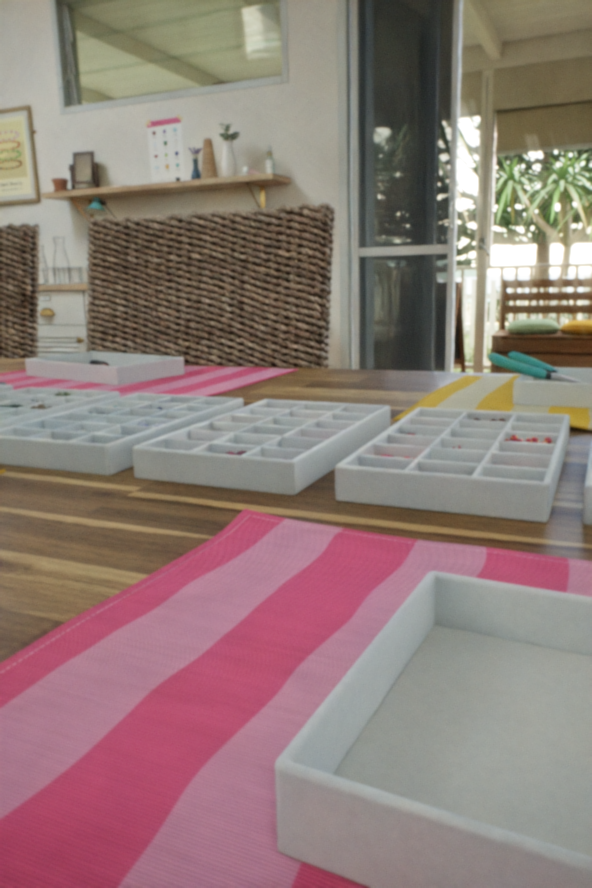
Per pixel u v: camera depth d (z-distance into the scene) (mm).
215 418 599
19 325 1358
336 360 3639
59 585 329
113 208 3973
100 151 3926
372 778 191
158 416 636
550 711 218
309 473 476
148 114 3761
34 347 1385
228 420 618
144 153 3820
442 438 515
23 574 343
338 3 3252
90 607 306
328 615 292
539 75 5390
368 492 434
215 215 1199
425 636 265
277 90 3457
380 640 221
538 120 5495
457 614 268
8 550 374
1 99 4114
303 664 255
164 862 170
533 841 141
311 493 461
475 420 572
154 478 499
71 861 171
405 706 222
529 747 201
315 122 3417
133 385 944
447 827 148
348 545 365
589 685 231
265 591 315
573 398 723
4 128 4134
